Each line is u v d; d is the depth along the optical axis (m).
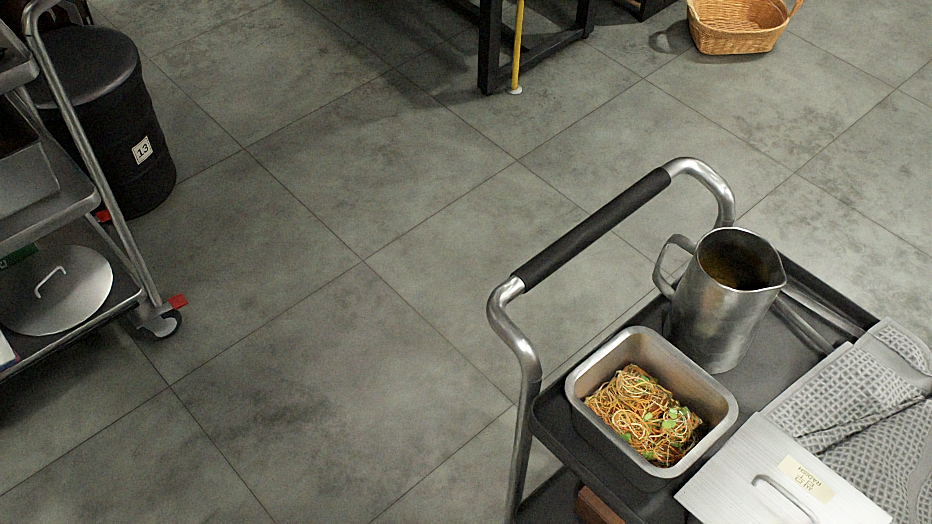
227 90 2.742
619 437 0.920
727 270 1.066
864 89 2.778
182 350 2.100
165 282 2.236
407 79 2.787
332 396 2.021
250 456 1.919
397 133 2.618
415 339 2.128
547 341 2.128
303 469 1.900
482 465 1.911
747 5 2.979
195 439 1.945
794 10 2.815
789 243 2.345
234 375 2.055
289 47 2.891
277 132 2.615
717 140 2.612
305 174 2.499
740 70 2.835
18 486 1.867
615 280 2.255
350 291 2.223
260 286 2.230
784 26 2.814
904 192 2.477
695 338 1.022
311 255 2.300
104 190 1.709
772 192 2.471
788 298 1.150
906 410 0.993
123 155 2.217
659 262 1.057
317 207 2.415
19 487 1.866
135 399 2.010
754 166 2.540
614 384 1.025
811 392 1.044
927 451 0.976
